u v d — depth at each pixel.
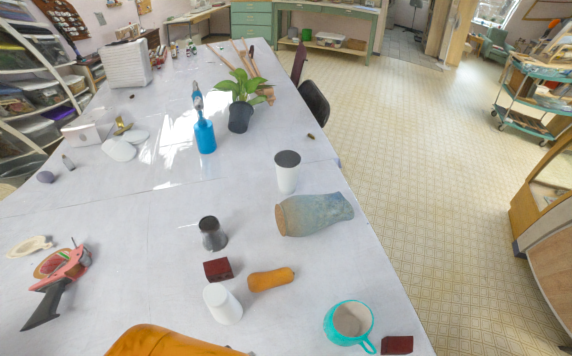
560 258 1.192
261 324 0.628
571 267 1.137
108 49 1.361
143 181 0.968
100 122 1.284
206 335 0.585
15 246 0.678
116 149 1.037
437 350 1.118
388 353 0.536
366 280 0.735
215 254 0.774
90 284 0.622
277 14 3.628
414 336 0.597
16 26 1.742
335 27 4.102
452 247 1.628
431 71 3.982
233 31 4.263
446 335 1.177
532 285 1.364
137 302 0.615
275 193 0.964
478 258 1.548
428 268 1.520
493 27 5.103
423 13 5.901
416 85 3.454
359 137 2.463
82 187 0.911
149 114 1.326
